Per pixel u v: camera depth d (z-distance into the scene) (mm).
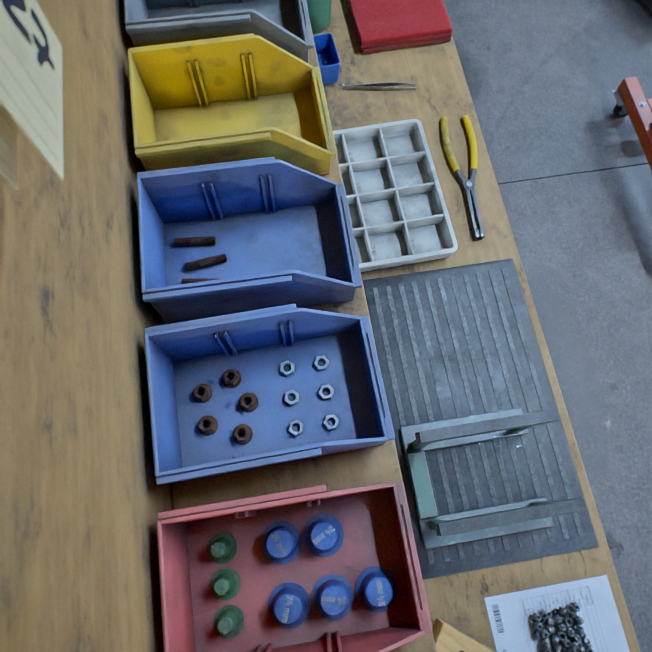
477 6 2252
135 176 465
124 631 290
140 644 311
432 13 1010
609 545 1586
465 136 957
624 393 1733
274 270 482
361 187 916
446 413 792
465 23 2222
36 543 215
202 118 533
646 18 2243
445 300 849
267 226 496
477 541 737
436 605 717
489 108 2086
